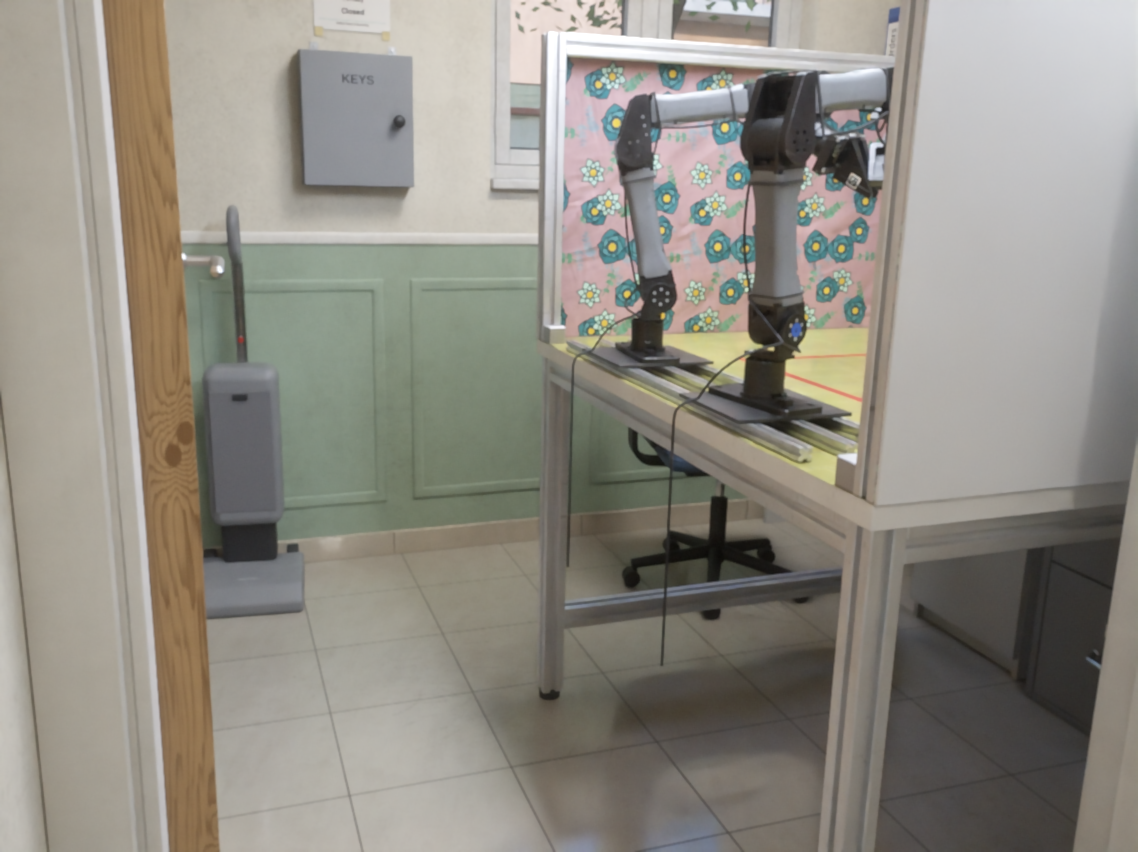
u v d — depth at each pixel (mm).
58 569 658
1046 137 1103
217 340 2960
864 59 2316
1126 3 1098
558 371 2185
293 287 2990
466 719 2309
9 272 610
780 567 3012
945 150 1063
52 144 602
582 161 2185
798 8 3426
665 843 1900
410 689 2436
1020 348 1159
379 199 3019
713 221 2324
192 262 1621
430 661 2576
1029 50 1070
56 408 636
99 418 647
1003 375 1160
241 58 2812
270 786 2045
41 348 625
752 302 1501
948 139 1062
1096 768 1194
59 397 635
